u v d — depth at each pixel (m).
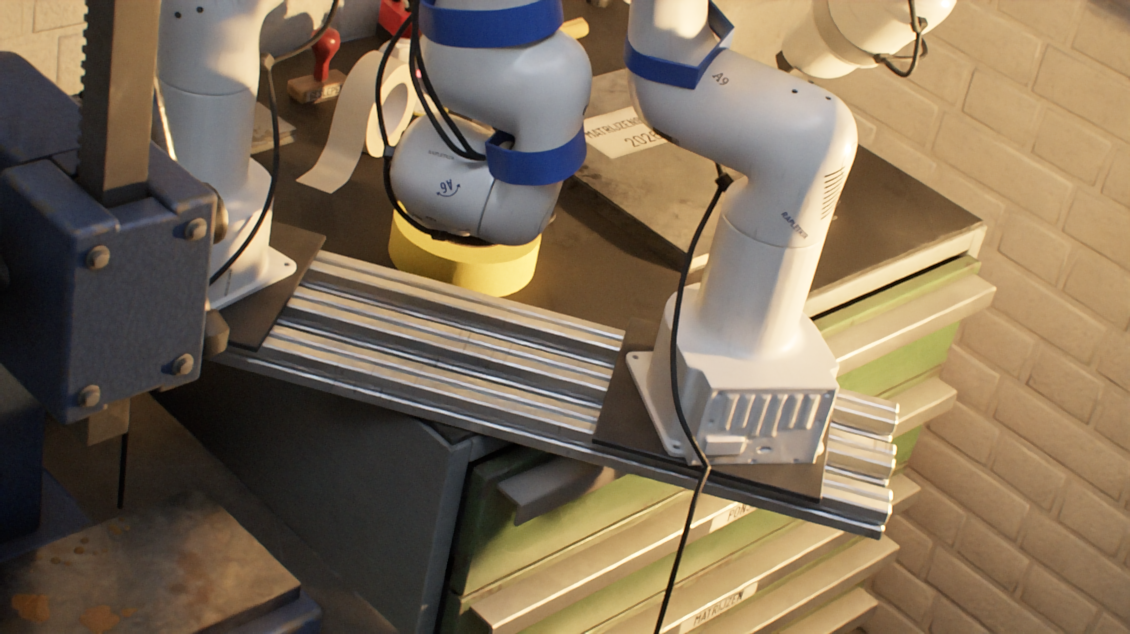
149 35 1.057
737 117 1.348
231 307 1.487
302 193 1.717
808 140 1.336
